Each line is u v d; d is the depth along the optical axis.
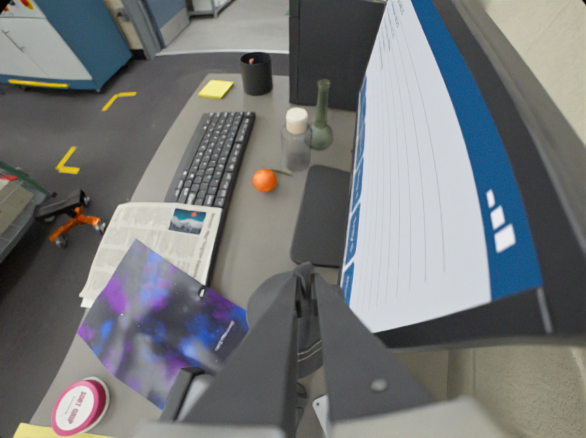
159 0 1.996
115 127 1.672
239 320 0.395
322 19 0.425
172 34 2.327
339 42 0.466
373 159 0.271
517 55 0.082
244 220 0.481
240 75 0.712
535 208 0.053
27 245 1.200
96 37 1.657
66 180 1.432
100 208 1.331
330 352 0.062
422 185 0.136
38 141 1.620
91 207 1.333
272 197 0.506
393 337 0.125
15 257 1.162
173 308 0.375
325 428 0.316
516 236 0.060
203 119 0.599
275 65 2.030
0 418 0.831
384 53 0.292
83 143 1.600
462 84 0.099
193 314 0.380
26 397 0.867
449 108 0.112
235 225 0.476
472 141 0.090
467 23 0.095
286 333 0.075
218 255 0.447
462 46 0.098
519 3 0.383
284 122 0.607
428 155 0.133
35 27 1.387
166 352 0.350
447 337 0.079
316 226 0.463
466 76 0.096
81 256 1.184
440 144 0.119
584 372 0.230
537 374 0.276
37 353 0.945
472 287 0.076
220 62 2.072
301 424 0.323
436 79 0.129
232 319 0.394
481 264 0.074
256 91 0.643
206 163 0.517
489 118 0.079
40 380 0.897
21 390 0.878
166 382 0.337
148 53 2.113
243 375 0.054
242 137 0.549
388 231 0.180
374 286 0.183
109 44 1.780
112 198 1.365
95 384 0.315
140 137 1.607
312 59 0.513
